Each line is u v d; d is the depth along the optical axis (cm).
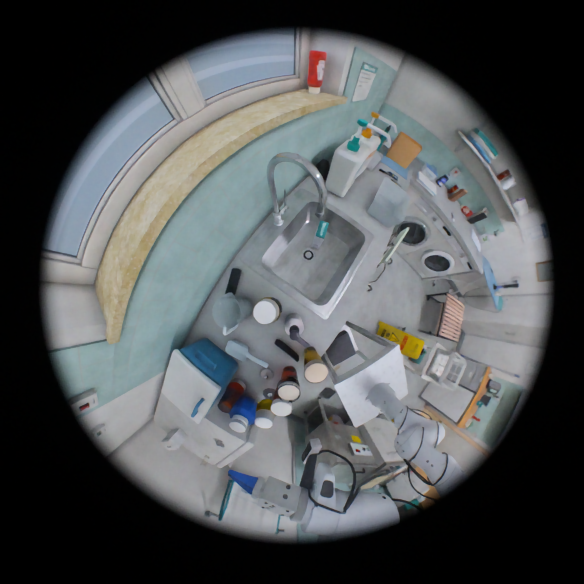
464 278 119.9
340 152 34.0
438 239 87.3
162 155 14.2
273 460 58.8
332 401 132.8
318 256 71.7
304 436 100.1
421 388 135.6
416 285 149.7
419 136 47.6
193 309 45.4
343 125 40.6
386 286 147.7
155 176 15.0
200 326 50.0
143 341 24.1
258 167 30.1
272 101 18.5
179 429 33.8
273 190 34.0
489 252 63.1
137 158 9.9
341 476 42.3
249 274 52.7
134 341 20.6
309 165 19.7
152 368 30.8
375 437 78.5
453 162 43.1
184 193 16.7
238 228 43.8
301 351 50.7
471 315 111.6
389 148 59.9
